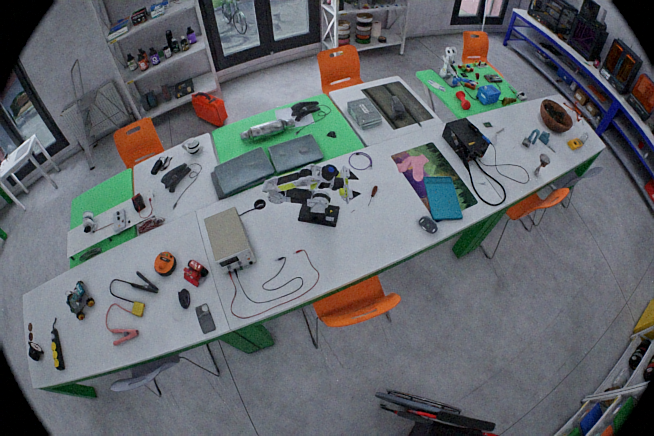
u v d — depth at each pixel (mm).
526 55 4029
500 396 1927
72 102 2638
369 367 2104
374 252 1709
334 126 2186
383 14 3704
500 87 2511
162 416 1844
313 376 2074
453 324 2239
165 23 2607
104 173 2985
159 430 1780
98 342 1404
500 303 2301
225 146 2110
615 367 1755
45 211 2750
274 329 2239
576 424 1573
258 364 2108
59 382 1227
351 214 1821
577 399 1797
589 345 2031
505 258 2492
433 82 2469
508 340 2146
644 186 2779
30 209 2771
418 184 1921
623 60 2381
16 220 2689
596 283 2321
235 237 1562
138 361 1389
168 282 1613
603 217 2690
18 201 2599
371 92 2377
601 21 2499
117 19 2223
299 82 3585
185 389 1977
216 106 2976
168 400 1918
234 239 1556
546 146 2133
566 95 3623
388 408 1882
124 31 2112
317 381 2056
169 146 3128
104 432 1675
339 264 1677
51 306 1475
